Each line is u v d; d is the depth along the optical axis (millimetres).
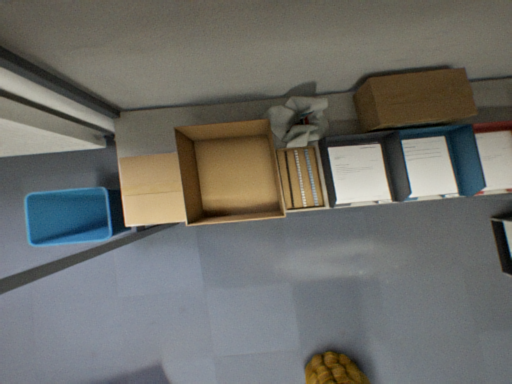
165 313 783
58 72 391
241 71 440
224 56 387
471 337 777
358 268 794
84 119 614
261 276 792
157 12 283
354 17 322
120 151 539
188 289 789
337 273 793
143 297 787
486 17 347
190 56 378
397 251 798
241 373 769
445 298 786
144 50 353
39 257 797
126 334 779
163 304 786
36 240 519
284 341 777
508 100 547
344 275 792
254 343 776
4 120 421
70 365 771
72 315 783
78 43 325
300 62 426
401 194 496
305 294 788
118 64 383
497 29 379
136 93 492
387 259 796
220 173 531
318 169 517
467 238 801
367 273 793
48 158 822
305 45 376
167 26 308
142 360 772
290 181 520
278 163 520
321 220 806
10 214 808
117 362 772
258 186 529
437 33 375
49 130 499
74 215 628
